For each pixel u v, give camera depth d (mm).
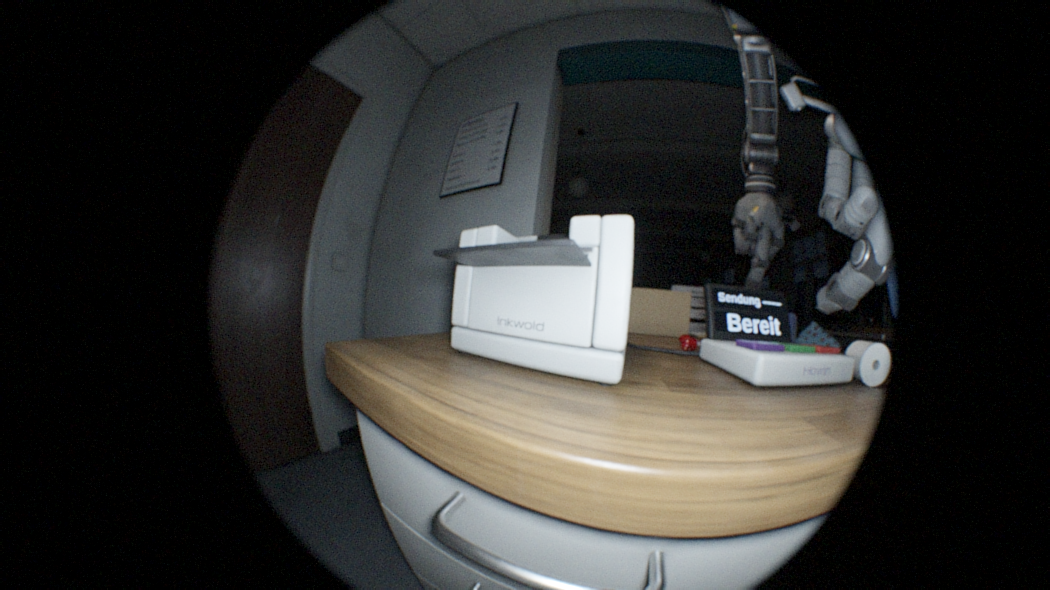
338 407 774
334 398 759
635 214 4627
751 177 340
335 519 344
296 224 544
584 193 2319
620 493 61
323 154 563
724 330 231
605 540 82
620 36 524
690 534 50
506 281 175
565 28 612
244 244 319
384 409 105
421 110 905
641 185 3420
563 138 2519
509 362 174
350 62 414
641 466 62
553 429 86
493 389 124
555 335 157
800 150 1326
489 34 721
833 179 85
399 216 862
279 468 363
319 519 297
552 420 94
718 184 2790
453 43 746
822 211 109
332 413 734
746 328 224
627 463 64
